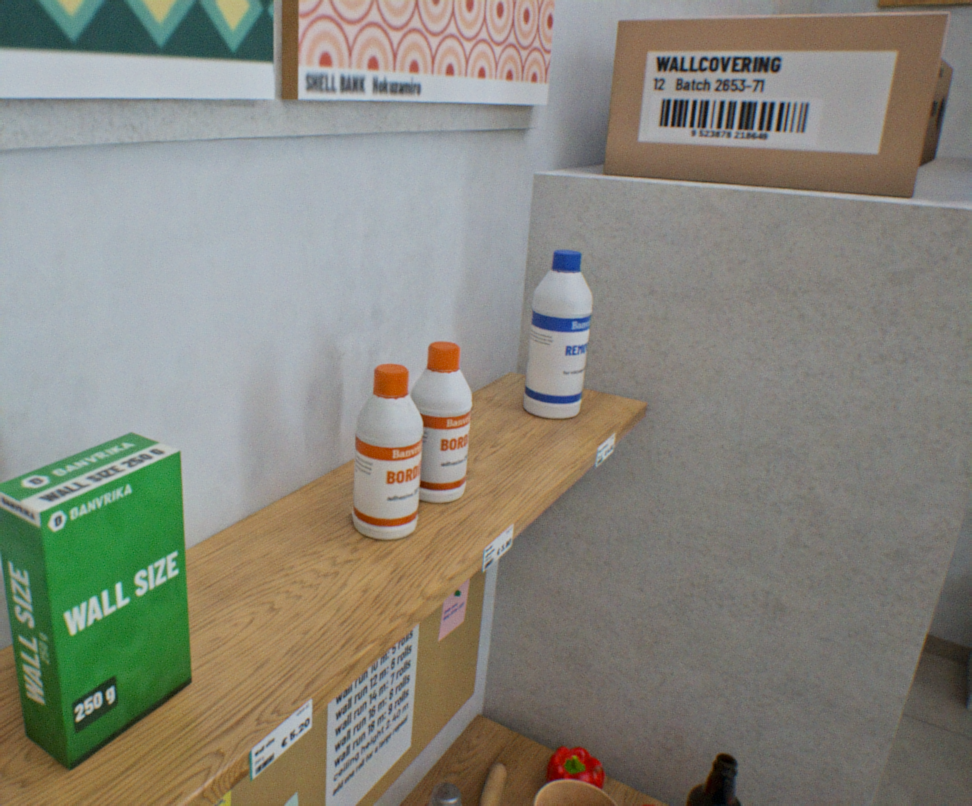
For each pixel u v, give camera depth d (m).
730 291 0.980
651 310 1.047
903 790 2.279
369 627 0.595
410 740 1.133
